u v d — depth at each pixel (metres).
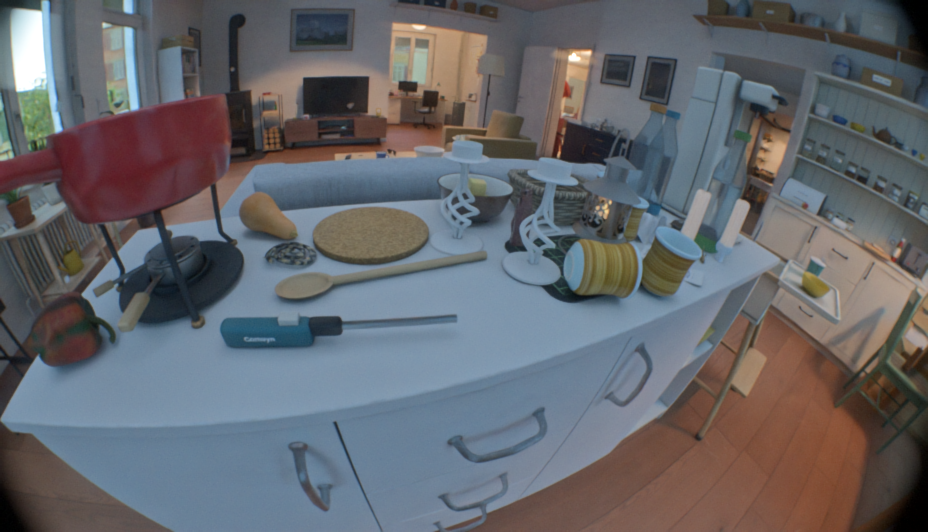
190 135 0.219
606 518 0.764
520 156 3.282
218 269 0.348
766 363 1.379
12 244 0.651
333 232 0.471
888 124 0.891
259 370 0.250
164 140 0.195
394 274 0.404
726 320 0.837
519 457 0.508
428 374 0.279
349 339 0.304
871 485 0.518
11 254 0.684
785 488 0.705
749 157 5.045
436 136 6.420
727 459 0.893
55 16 0.718
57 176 0.137
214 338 0.269
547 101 5.126
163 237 0.228
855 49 0.952
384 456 0.329
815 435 0.882
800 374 1.272
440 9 4.334
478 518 0.777
